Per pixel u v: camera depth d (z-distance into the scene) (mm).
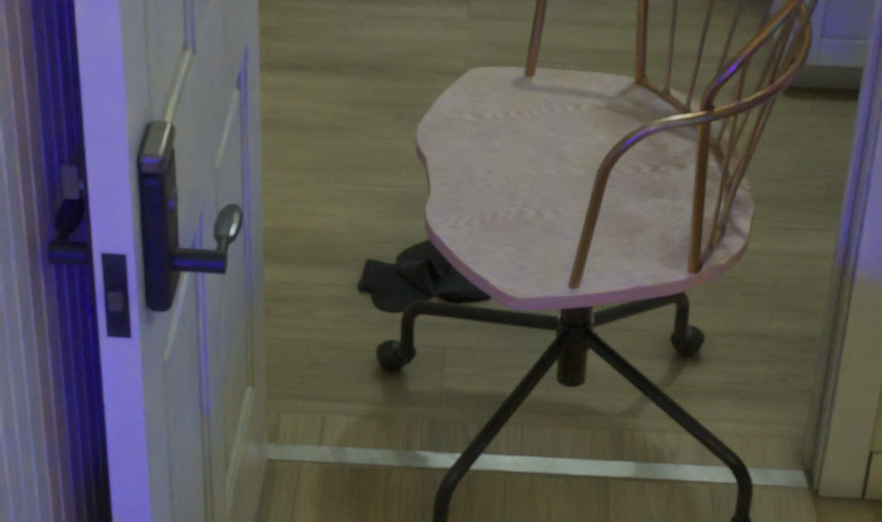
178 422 2522
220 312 2841
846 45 4264
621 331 3733
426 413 3547
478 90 3335
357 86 4344
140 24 2103
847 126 4272
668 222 3068
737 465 3230
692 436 3256
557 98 3323
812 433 3412
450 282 3825
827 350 3320
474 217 3065
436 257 3873
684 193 3126
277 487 3395
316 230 3947
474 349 3683
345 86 4343
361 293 3800
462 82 3353
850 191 3157
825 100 4347
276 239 3922
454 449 3478
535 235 3034
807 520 3366
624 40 4515
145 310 2230
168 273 2204
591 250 3009
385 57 4436
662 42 4512
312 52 4445
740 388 3618
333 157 4139
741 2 3162
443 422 3530
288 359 3649
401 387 3598
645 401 3585
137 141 2126
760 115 2908
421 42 4487
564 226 3053
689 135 3249
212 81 2596
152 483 2341
